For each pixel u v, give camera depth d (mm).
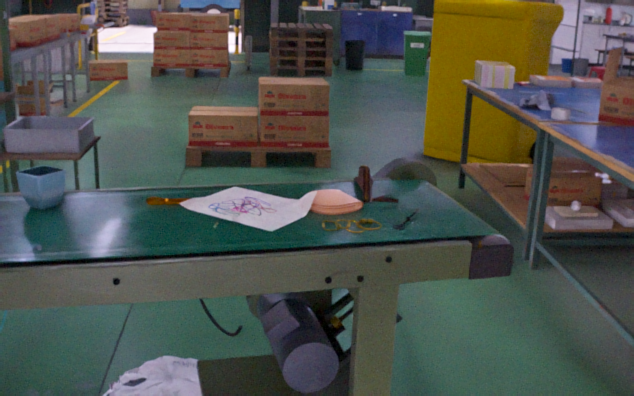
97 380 2478
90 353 2657
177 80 9620
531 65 5281
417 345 2815
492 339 2873
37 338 2742
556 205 3938
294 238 1527
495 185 4439
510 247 1569
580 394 2473
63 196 1755
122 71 9565
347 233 1567
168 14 10102
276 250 1494
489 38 5259
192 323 2934
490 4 5202
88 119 3445
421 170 2071
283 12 13209
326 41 10232
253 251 1484
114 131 6432
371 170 5377
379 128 6895
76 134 3168
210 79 9779
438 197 1848
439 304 3182
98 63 9431
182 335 2831
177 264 1386
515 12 5072
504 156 5360
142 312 3010
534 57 5291
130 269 1365
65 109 7426
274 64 10285
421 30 13410
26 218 1588
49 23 6979
